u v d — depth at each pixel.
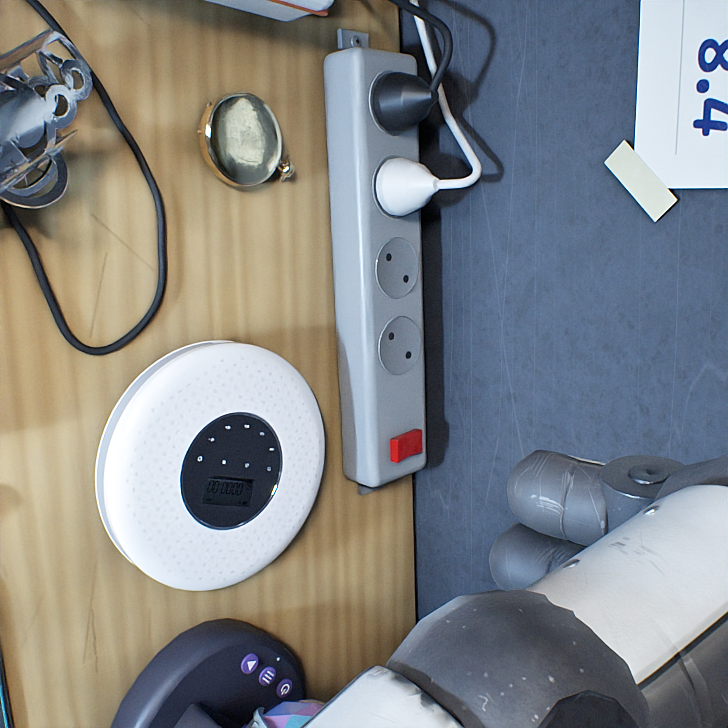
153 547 0.374
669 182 0.365
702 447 0.382
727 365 0.365
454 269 0.487
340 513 0.502
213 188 0.399
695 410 0.382
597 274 0.410
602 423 0.425
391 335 0.462
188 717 0.370
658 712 0.072
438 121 0.473
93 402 0.370
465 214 0.471
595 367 0.422
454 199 0.476
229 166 0.389
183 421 0.376
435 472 0.536
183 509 0.383
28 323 0.342
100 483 0.367
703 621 0.077
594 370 0.423
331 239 0.462
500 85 0.433
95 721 0.394
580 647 0.072
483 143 0.450
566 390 0.439
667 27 0.350
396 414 0.477
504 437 0.482
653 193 0.372
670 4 0.346
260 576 0.461
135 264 0.375
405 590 0.562
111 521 0.363
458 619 0.077
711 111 0.343
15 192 0.304
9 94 0.278
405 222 0.458
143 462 0.364
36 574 0.361
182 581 0.391
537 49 0.410
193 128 0.386
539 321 0.445
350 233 0.443
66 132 0.341
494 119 0.441
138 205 0.371
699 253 0.365
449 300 0.495
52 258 0.345
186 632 0.424
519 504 0.167
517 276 0.450
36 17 0.323
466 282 0.481
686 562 0.081
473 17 0.438
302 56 0.427
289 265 0.443
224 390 0.390
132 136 0.361
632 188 0.379
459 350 0.497
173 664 0.403
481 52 0.438
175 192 0.384
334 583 0.508
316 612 0.500
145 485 0.366
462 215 0.473
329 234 0.461
